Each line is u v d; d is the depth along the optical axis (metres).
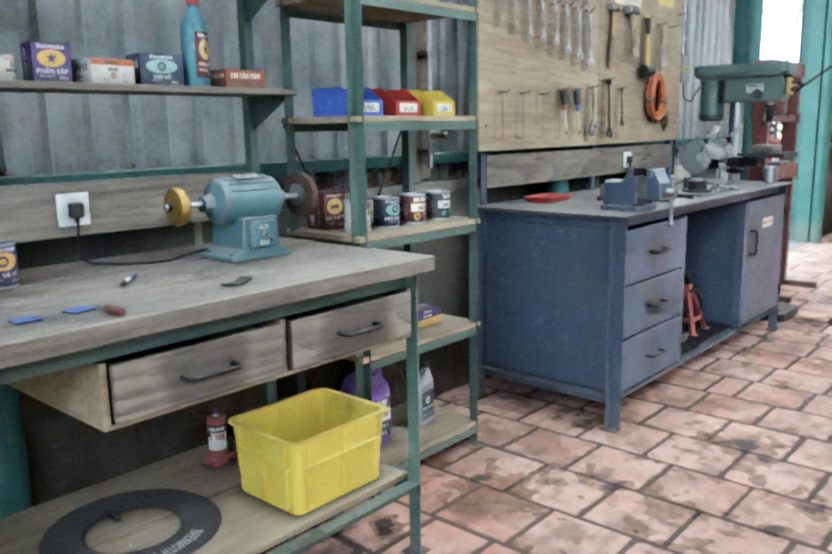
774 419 3.166
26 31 2.127
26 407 2.145
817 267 6.420
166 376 1.525
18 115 2.117
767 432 3.035
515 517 2.410
